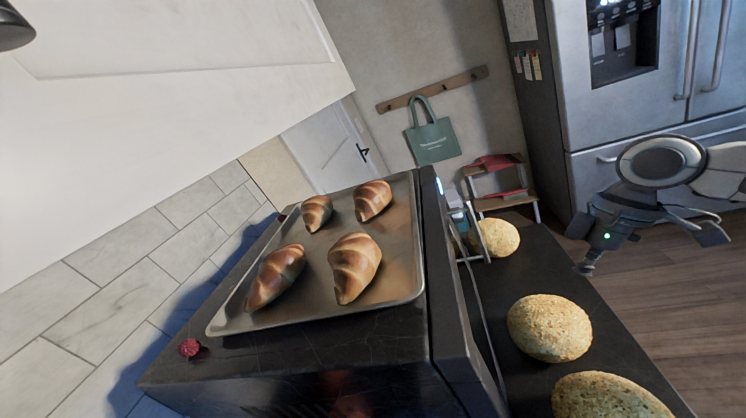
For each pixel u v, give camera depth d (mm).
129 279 420
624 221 333
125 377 379
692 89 1214
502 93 1962
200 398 334
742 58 1134
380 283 335
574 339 408
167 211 507
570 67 1213
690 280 1335
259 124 226
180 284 487
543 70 1379
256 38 284
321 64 430
